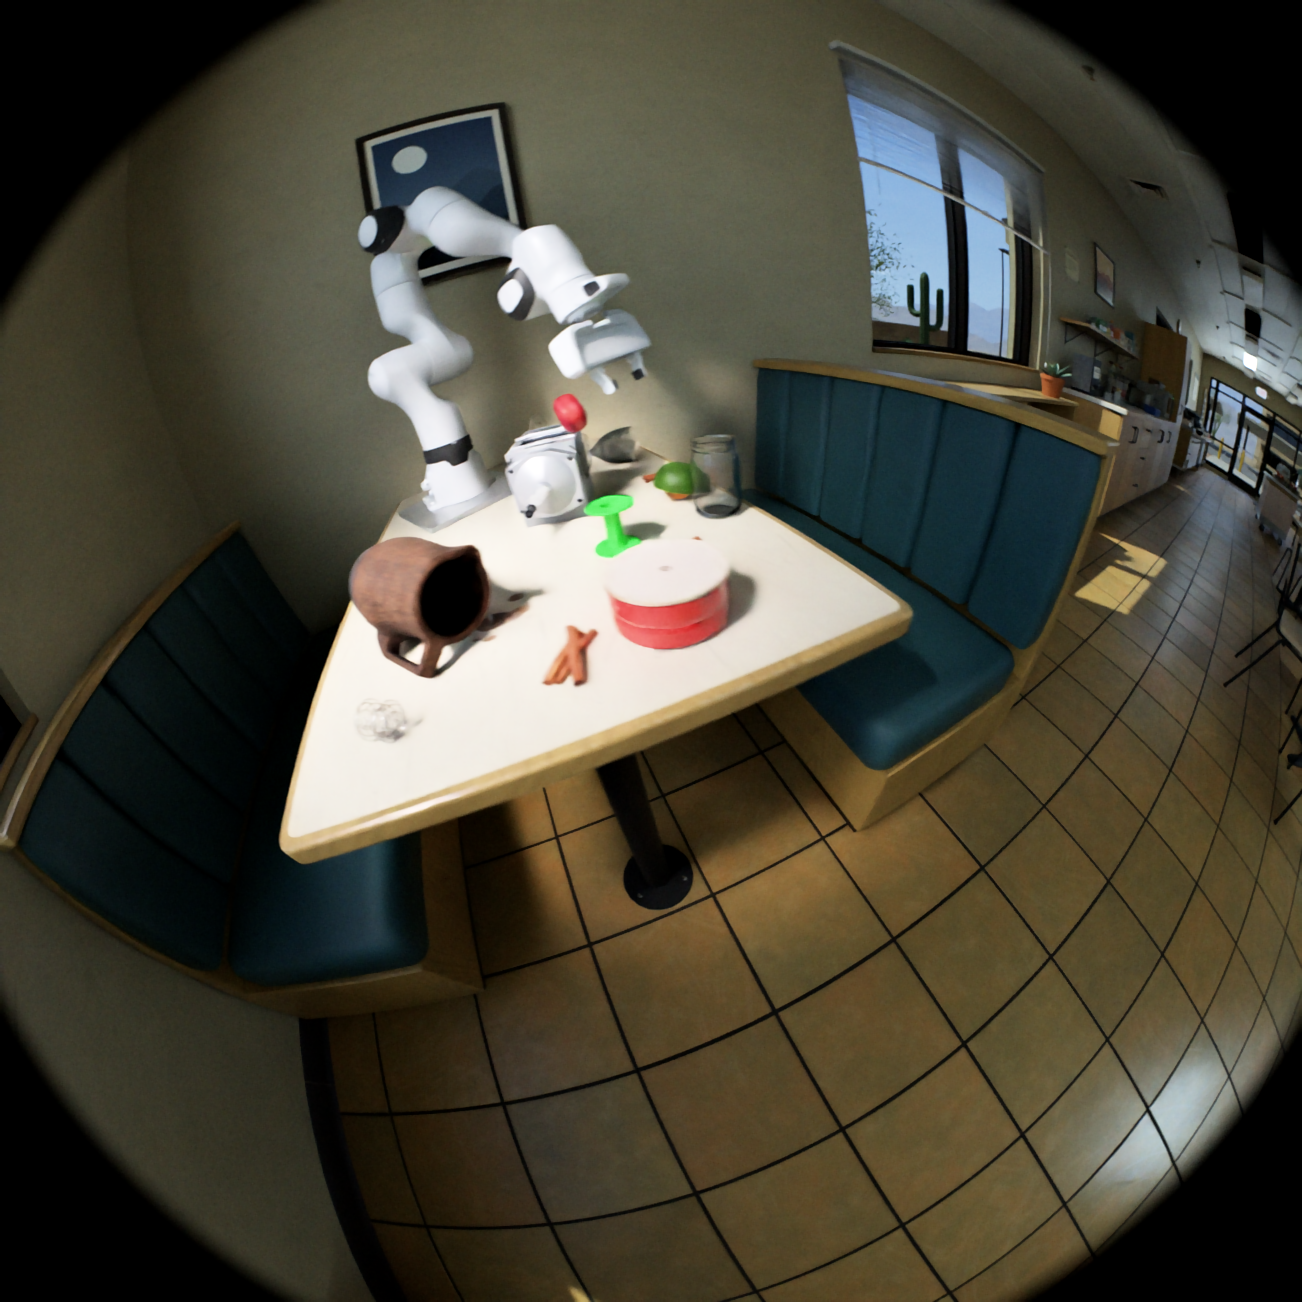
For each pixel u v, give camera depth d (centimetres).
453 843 93.4
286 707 91.9
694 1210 36.8
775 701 108.6
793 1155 44.0
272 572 105.3
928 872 84.3
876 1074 53.5
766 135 71.6
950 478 76.6
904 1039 57.5
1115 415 144.9
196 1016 32.2
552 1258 26.5
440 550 42.8
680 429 133.5
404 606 41.0
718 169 79.1
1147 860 62.0
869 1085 52.0
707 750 123.3
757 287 109.4
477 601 49.0
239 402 73.0
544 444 65.3
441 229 46.9
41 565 23.6
